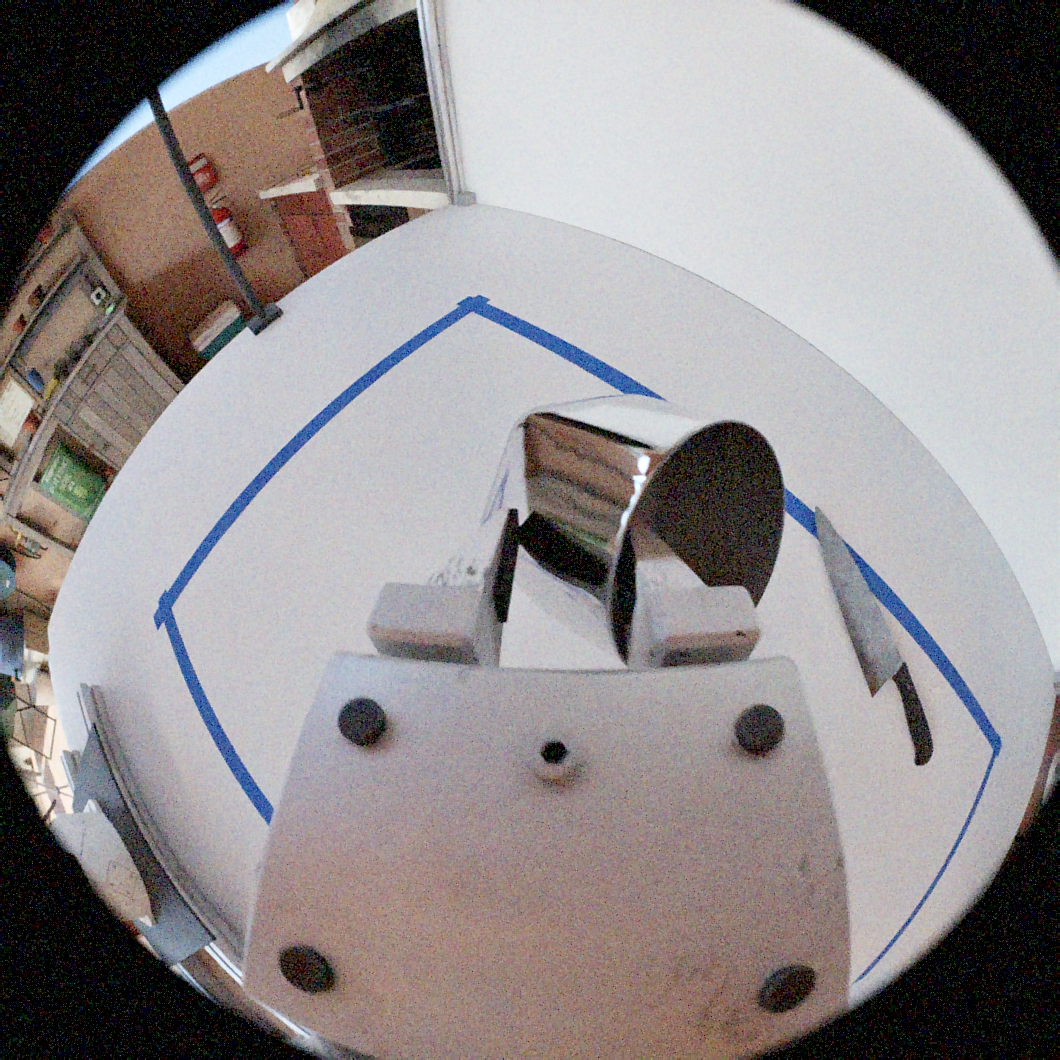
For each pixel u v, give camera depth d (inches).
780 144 7.56
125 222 21.44
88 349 25.14
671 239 16.17
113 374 33.72
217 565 10.98
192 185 6.73
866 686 8.71
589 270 16.90
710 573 4.96
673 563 2.76
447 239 19.20
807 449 12.34
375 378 14.05
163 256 37.30
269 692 9.26
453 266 17.51
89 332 28.96
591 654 9.85
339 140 29.91
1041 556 6.72
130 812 4.77
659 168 12.63
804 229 10.43
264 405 14.03
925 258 6.51
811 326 14.24
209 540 11.39
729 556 4.79
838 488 11.66
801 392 13.55
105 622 9.66
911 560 10.32
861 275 9.93
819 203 8.77
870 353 12.42
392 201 33.45
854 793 7.18
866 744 7.87
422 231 20.15
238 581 10.74
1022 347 4.25
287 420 13.51
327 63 14.84
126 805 4.84
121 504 12.47
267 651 9.80
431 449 12.52
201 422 14.12
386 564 10.96
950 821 4.96
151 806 6.31
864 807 6.83
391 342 14.96
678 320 15.16
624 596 2.97
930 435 11.91
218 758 8.07
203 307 56.90
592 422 3.63
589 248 18.02
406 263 18.12
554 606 3.84
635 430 3.21
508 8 5.28
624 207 16.15
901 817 6.13
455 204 22.02
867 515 11.18
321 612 10.36
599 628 3.16
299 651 9.85
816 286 12.33
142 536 11.58
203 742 8.22
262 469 12.56
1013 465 7.43
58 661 8.03
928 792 6.21
